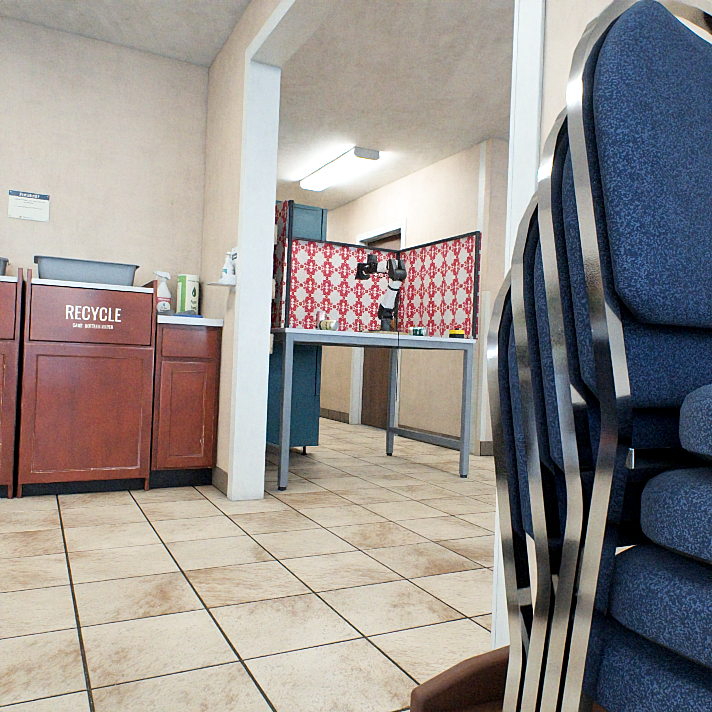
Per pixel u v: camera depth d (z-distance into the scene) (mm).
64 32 3587
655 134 612
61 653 1505
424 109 4483
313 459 4491
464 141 5098
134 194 3766
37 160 3530
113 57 3706
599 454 581
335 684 1410
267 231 3190
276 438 4517
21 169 3495
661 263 583
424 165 5763
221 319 3407
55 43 3566
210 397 3395
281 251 3462
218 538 2483
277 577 2073
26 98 3503
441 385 5461
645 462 578
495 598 1358
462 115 4565
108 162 3699
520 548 682
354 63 3827
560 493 683
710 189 637
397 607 1863
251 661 1501
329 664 1501
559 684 613
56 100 3571
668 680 548
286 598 1898
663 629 543
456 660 1547
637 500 731
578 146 618
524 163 1330
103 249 3691
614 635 622
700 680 538
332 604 1867
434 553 2399
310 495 3315
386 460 4565
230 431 3186
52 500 2993
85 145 3642
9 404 2969
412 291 4708
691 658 525
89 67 3648
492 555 2404
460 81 4015
